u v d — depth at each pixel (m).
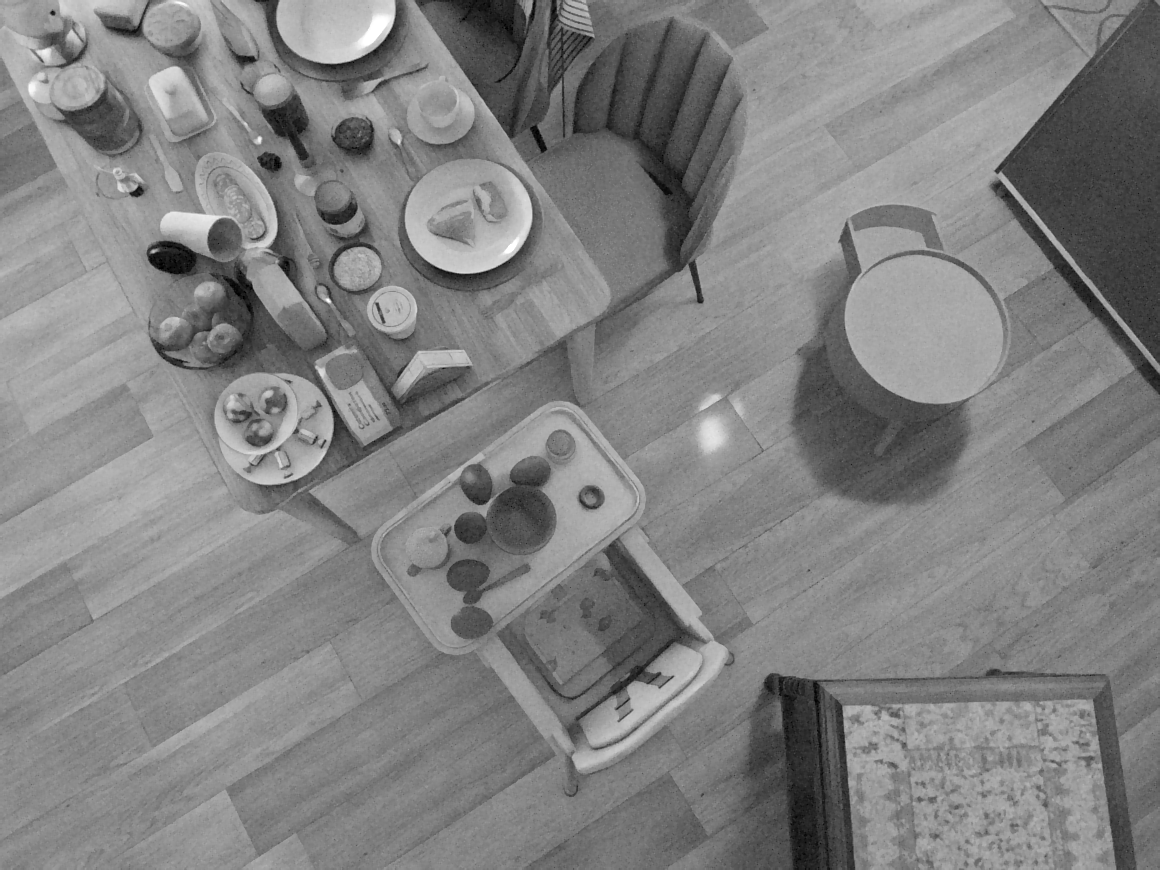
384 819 2.198
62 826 2.187
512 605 1.595
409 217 1.756
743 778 2.229
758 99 2.719
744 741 2.251
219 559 2.356
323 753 2.236
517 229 1.756
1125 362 2.513
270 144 1.824
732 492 2.411
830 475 2.425
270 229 1.754
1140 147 2.074
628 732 1.411
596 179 2.126
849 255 2.234
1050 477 2.428
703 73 1.857
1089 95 2.123
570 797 2.214
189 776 2.219
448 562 1.614
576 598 1.767
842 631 2.320
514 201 1.774
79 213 2.607
